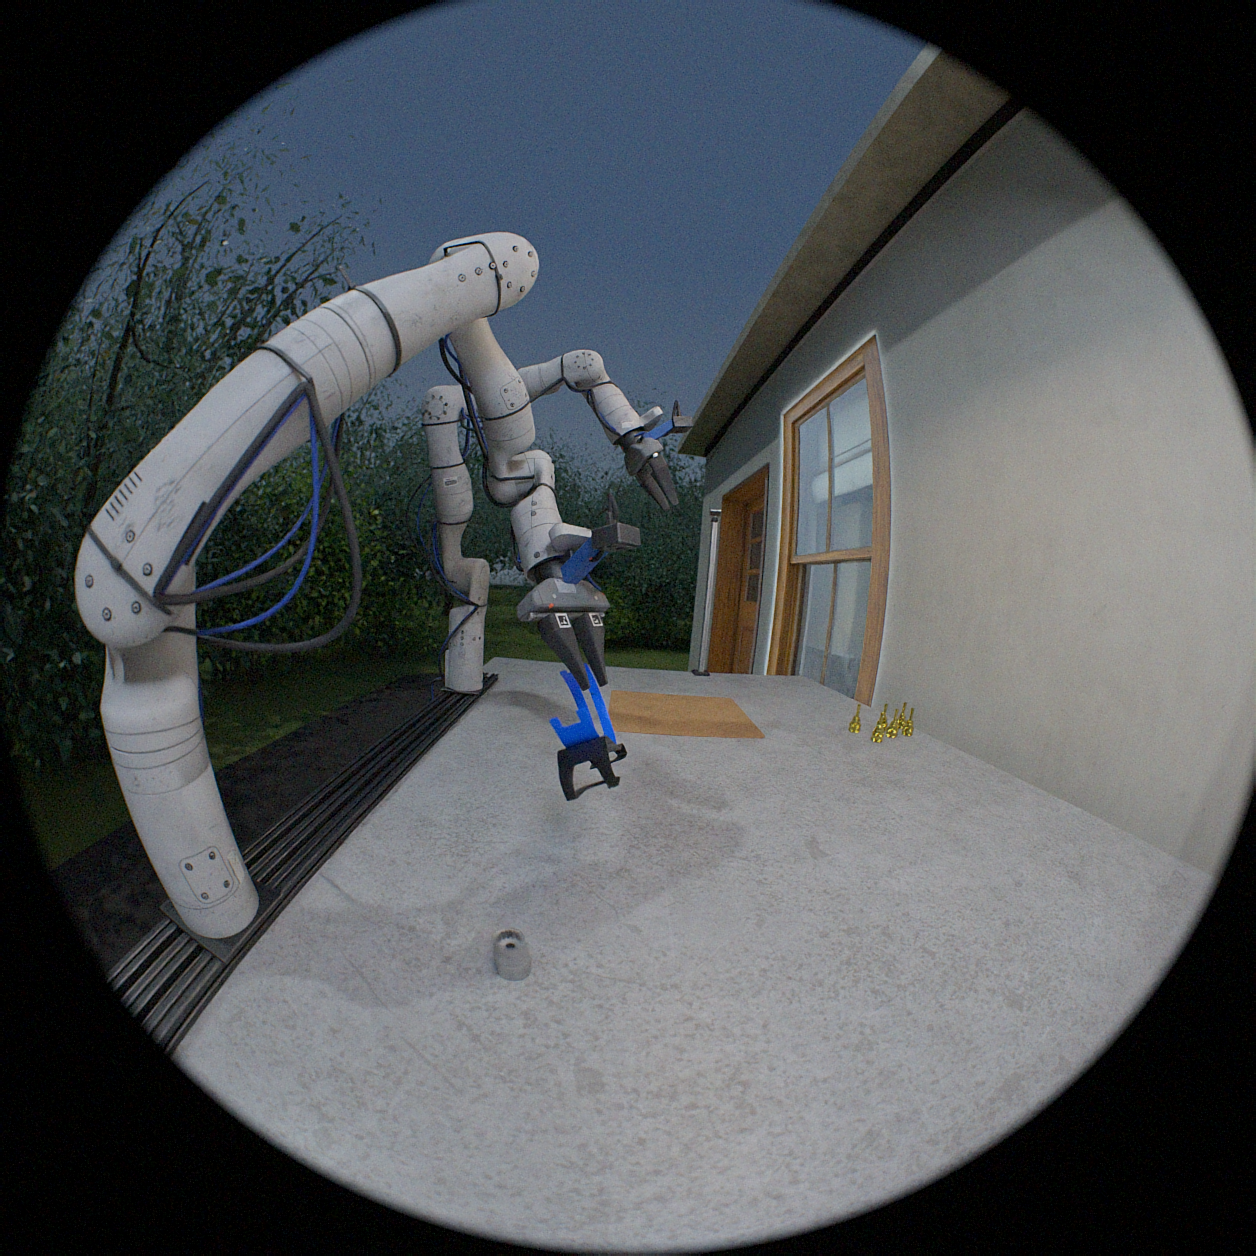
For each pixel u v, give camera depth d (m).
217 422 0.121
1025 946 0.148
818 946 0.251
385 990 0.159
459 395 0.673
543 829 0.444
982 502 0.787
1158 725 0.224
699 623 4.128
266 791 1.237
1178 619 0.201
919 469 1.055
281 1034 0.069
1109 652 0.384
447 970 0.202
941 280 0.715
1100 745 0.368
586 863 0.387
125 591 0.084
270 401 0.148
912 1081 0.075
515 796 0.515
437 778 0.521
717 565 3.584
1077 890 0.172
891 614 1.220
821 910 0.302
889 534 1.254
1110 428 0.321
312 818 0.314
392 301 0.193
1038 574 0.603
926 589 1.042
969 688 0.821
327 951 0.170
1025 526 0.638
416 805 0.437
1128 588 0.336
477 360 0.373
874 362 1.232
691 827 0.479
